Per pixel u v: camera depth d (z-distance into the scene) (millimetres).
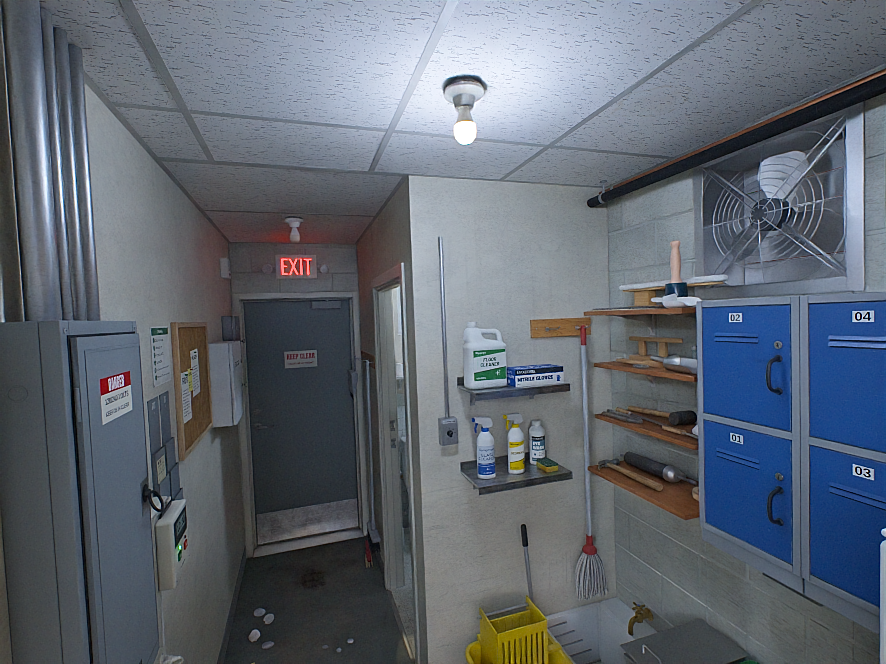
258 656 2413
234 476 3097
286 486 3656
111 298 1198
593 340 2246
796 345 1146
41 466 738
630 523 2200
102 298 1143
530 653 1801
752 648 1618
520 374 1913
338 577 3126
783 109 1411
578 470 2237
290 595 2941
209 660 2096
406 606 2784
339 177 1927
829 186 1496
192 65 1056
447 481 2017
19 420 727
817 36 1031
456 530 2037
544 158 1784
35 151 776
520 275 2106
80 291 928
